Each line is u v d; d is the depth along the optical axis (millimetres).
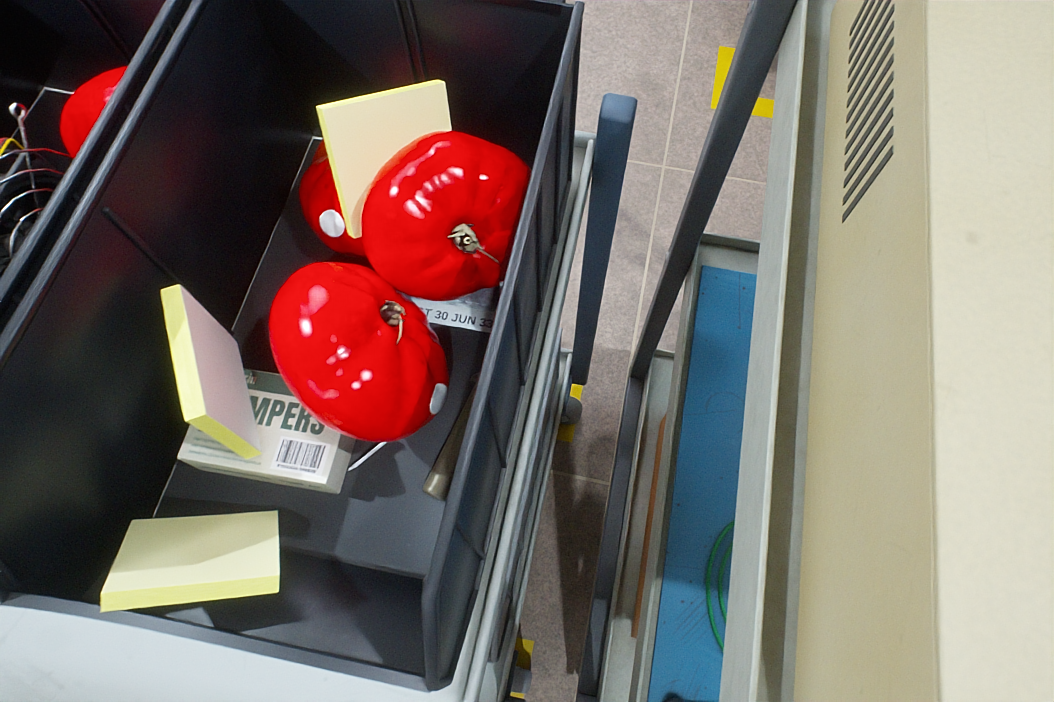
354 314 355
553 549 997
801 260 328
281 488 426
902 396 206
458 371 458
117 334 358
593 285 693
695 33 1399
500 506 428
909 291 214
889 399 214
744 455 312
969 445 181
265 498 423
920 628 172
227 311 458
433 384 378
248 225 464
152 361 390
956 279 200
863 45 307
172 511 419
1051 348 192
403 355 366
